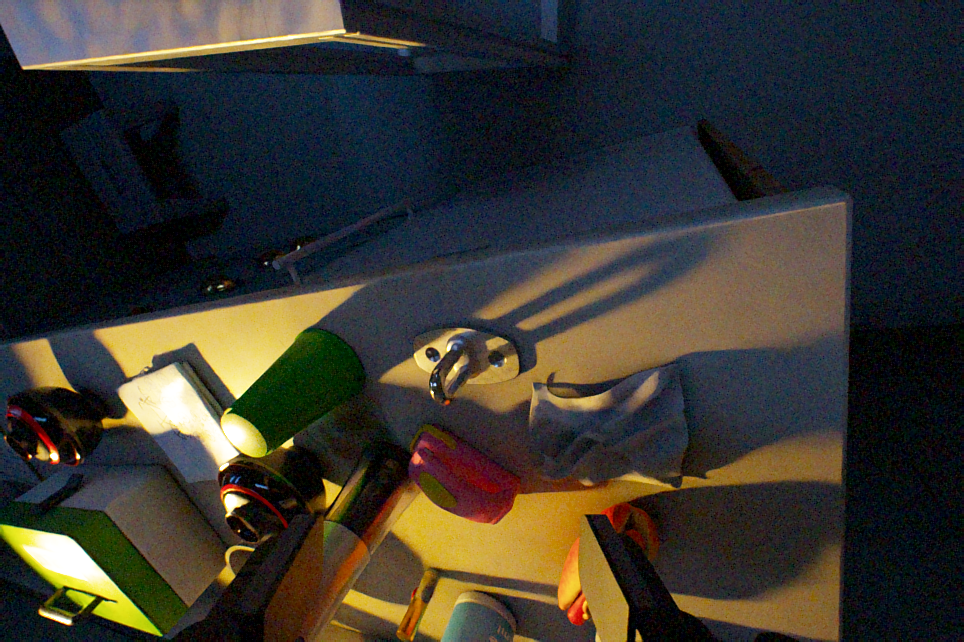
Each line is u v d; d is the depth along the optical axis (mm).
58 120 1481
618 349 314
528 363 347
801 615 369
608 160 811
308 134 1367
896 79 855
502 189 869
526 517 435
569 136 1108
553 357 337
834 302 252
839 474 299
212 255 1780
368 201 1404
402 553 551
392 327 380
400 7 361
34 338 642
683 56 954
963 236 930
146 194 1394
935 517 645
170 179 1665
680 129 936
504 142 1171
